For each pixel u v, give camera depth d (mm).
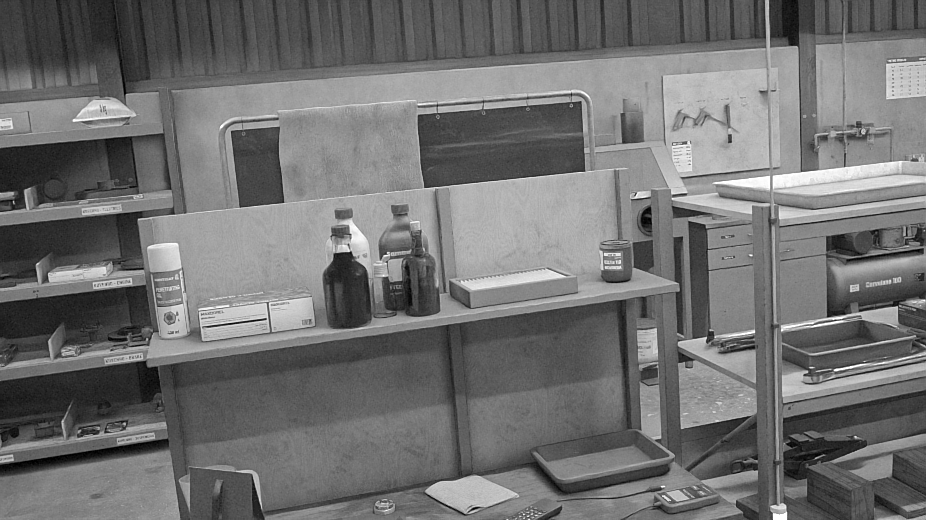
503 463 2322
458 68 5986
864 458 2548
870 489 2176
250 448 2143
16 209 4948
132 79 5537
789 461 2459
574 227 2279
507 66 5949
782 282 6118
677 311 6436
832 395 1975
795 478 2453
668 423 2401
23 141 4707
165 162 5467
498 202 2217
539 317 2290
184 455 2083
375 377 2199
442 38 6006
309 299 1939
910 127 6842
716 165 6430
